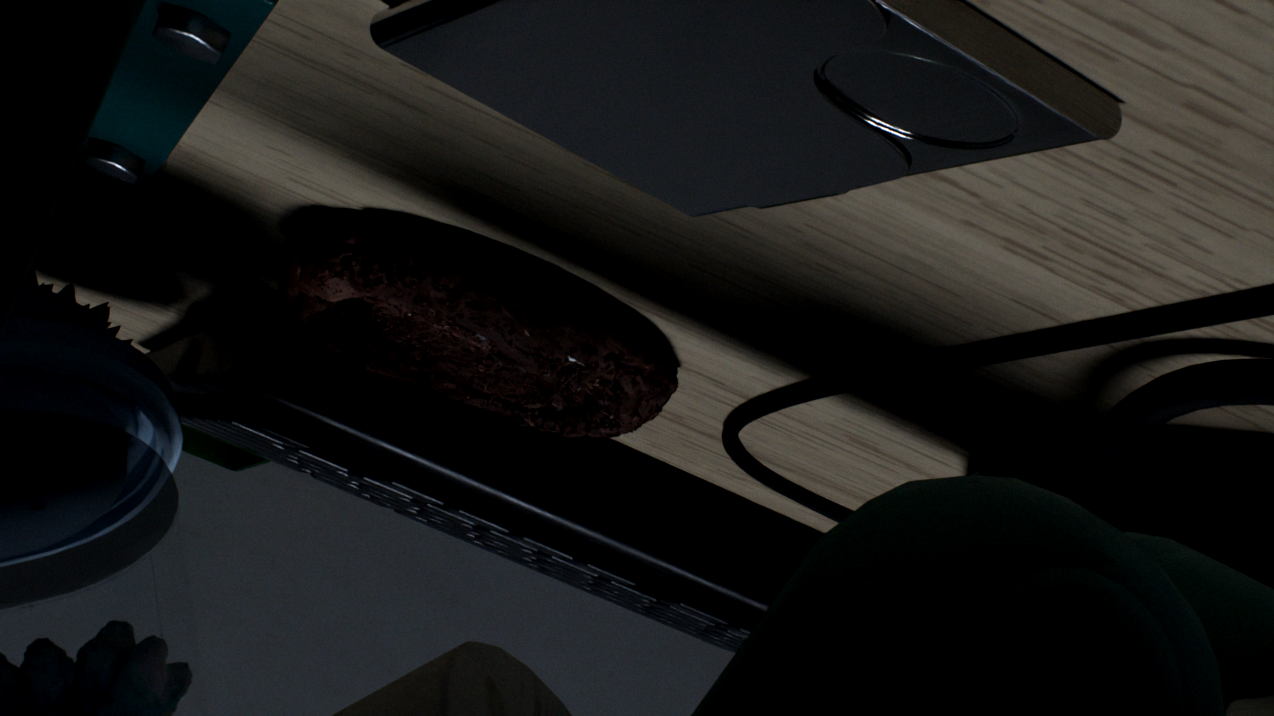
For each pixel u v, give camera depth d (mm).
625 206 392
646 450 576
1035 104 279
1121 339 359
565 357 450
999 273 360
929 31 269
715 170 339
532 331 442
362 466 595
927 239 356
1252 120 276
